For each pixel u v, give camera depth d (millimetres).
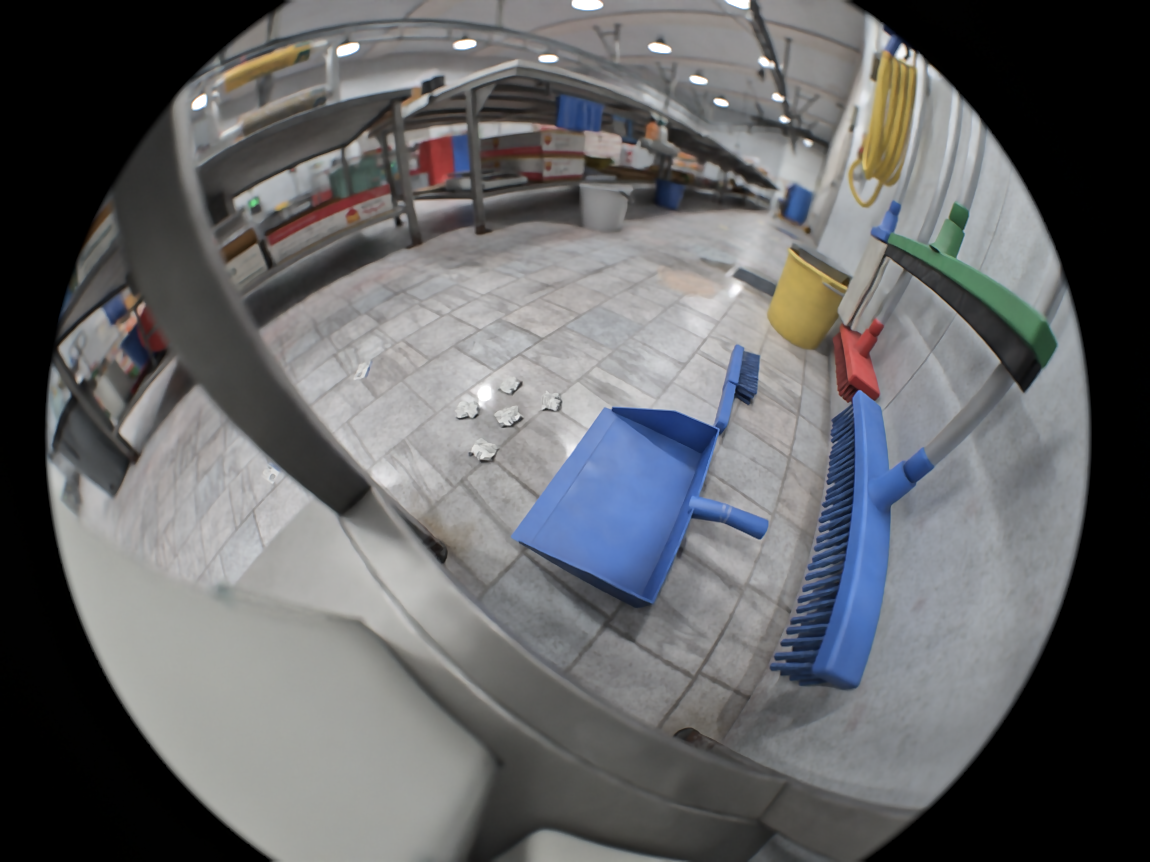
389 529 181
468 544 388
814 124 3257
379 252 1178
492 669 134
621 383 590
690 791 77
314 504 184
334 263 1178
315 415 154
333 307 818
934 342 203
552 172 1276
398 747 57
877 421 294
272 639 54
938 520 132
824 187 3485
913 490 194
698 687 272
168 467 358
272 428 111
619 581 364
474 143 834
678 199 1941
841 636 141
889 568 179
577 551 388
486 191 1104
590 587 361
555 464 473
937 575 103
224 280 56
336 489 170
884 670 99
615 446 495
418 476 447
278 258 690
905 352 292
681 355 661
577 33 2148
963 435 103
